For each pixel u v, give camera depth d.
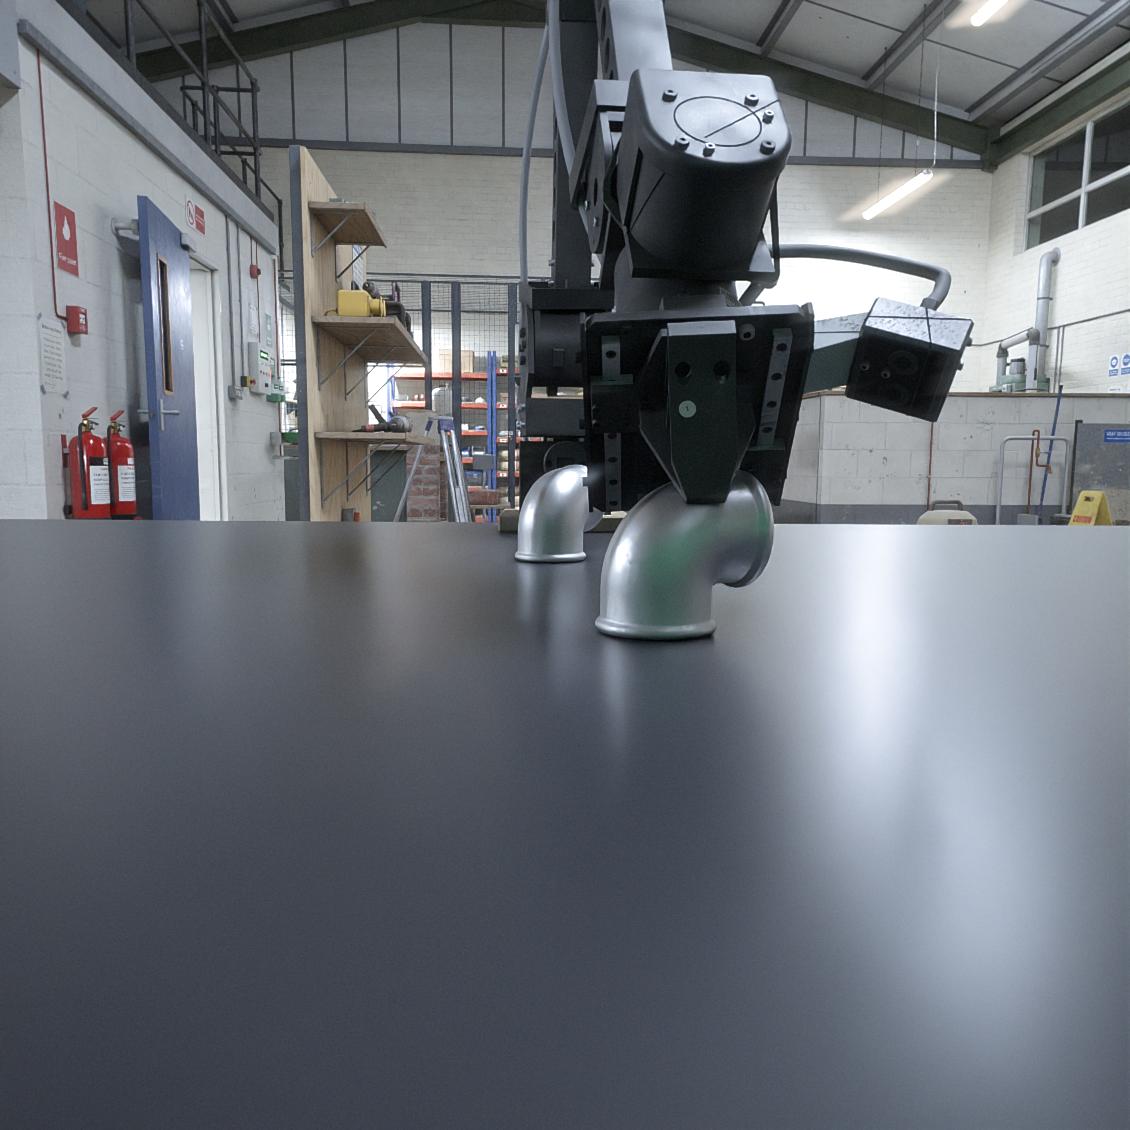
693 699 0.258
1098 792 0.189
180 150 5.538
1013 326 11.132
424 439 4.298
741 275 0.404
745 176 0.365
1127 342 9.131
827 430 7.815
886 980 0.120
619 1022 0.110
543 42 0.805
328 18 10.786
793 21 10.553
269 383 7.319
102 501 4.084
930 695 0.266
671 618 0.341
